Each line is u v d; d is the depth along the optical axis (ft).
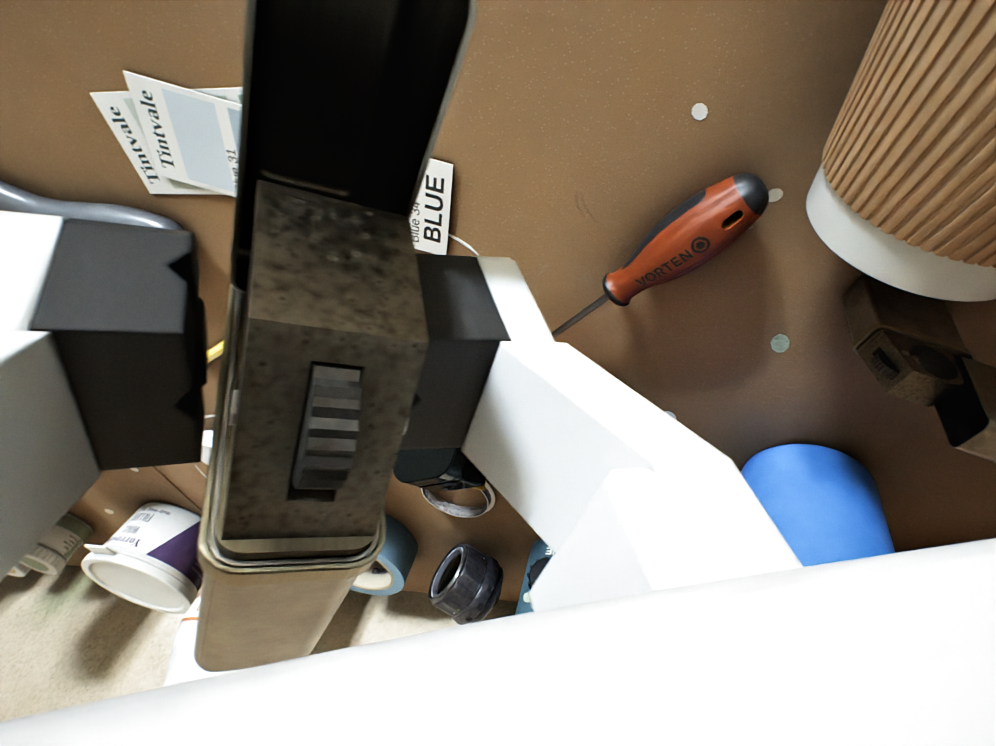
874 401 0.993
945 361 0.754
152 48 0.883
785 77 0.705
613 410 0.174
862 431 1.044
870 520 0.957
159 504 2.006
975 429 0.747
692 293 0.932
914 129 0.512
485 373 0.198
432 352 0.184
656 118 0.768
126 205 1.111
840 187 0.601
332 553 0.176
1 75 0.985
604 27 0.714
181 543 1.946
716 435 1.139
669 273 0.828
